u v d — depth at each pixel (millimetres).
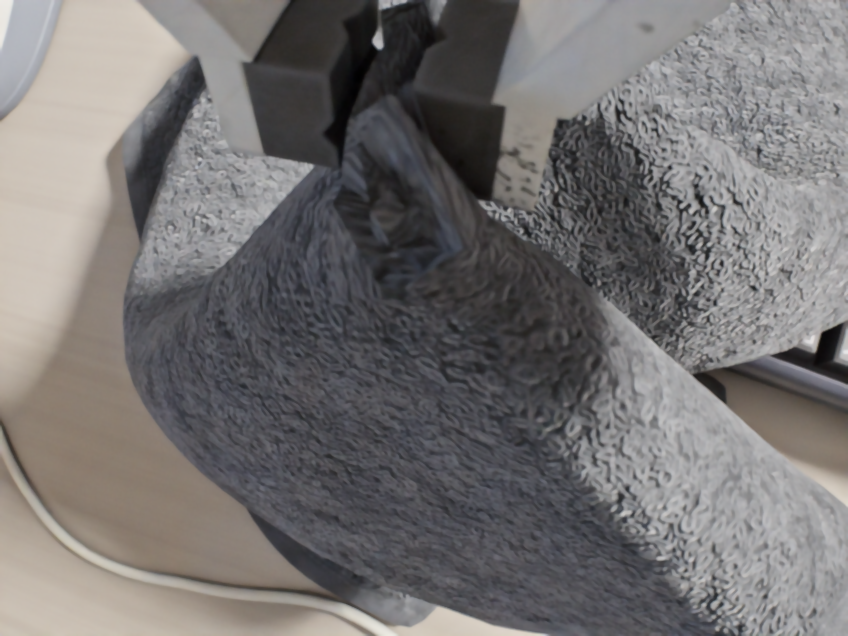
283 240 93
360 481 123
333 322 86
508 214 123
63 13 242
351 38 74
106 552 227
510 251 75
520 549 116
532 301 77
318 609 215
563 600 126
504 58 67
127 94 235
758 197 113
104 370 230
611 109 102
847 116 150
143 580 221
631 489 86
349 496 129
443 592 149
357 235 75
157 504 225
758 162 150
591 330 83
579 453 85
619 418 84
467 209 70
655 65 171
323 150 77
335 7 72
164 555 224
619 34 52
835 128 148
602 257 126
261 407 114
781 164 145
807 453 195
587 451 85
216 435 131
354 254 76
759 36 167
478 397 85
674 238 118
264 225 103
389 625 212
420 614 206
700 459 90
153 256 180
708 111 164
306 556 212
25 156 240
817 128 149
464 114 67
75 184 236
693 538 91
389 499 125
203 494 223
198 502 223
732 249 118
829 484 194
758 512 96
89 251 234
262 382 107
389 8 82
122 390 229
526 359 78
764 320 136
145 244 184
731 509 92
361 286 76
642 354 90
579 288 86
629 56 54
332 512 137
